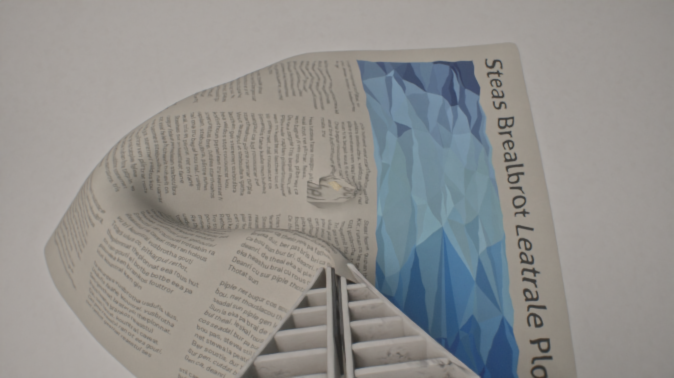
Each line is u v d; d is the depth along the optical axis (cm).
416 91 26.9
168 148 21.3
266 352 13.3
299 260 18.2
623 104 27.0
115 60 28.8
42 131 27.4
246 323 18.2
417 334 13.1
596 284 24.0
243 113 22.7
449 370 12.0
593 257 24.4
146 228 18.8
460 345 23.1
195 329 18.4
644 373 22.6
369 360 13.0
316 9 29.6
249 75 25.0
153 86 28.1
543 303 23.6
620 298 23.7
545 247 24.5
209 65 28.5
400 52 28.1
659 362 22.8
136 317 18.6
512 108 27.0
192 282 18.0
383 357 12.9
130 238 18.4
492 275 24.0
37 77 28.5
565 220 25.0
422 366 11.9
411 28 29.0
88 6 30.0
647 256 24.3
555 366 22.7
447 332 23.3
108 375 23.2
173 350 18.7
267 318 18.2
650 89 27.3
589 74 27.7
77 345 23.6
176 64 28.6
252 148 22.6
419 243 23.5
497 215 24.8
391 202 23.2
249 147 22.6
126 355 19.3
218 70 28.4
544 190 25.5
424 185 24.2
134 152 20.7
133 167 20.4
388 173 23.6
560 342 23.1
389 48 28.6
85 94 28.1
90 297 19.6
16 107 27.9
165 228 19.1
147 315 18.5
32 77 28.5
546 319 23.4
